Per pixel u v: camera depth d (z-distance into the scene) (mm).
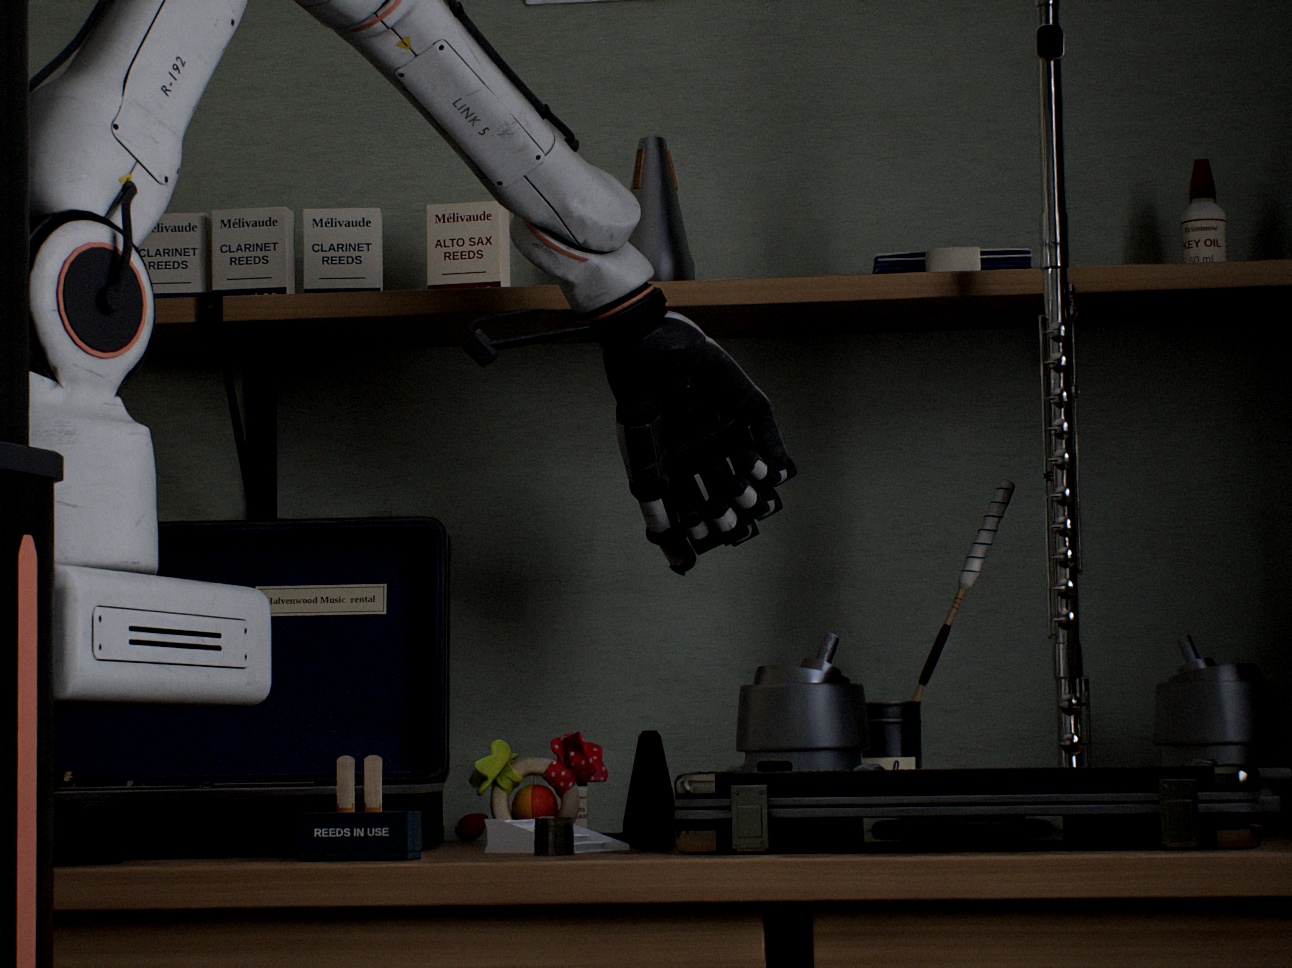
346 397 2761
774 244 2731
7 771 1676
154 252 2674
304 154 2786
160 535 2592
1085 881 2040
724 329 2670
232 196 2790
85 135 1970
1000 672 2673
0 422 1718
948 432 2698
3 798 1671
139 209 1993
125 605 1829
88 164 1965
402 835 2142
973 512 2689
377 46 2252
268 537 2602
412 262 2766
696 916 2086
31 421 1898
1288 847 2130
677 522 2494
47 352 1914
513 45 2774
